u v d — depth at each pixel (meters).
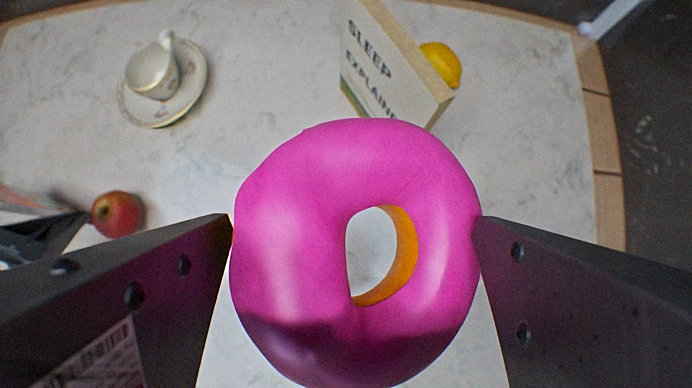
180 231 0.077
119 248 0.059
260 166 0.101
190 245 0.078
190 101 0.380
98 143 0.392
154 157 0.390
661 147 0.324
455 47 0.429
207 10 0.433
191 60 0.399
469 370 0.352
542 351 0.062
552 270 0.062
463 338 0.359
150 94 0.353
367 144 0.104
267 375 0.347
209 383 0.342
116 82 0.409
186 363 0.071
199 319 0.081
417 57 0.219
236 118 0.401
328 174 0.101
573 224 0.387
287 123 0.402
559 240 0.070
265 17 0.431
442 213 0.114
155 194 0.381
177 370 0.066
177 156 0.391
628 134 0.387
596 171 0.403
